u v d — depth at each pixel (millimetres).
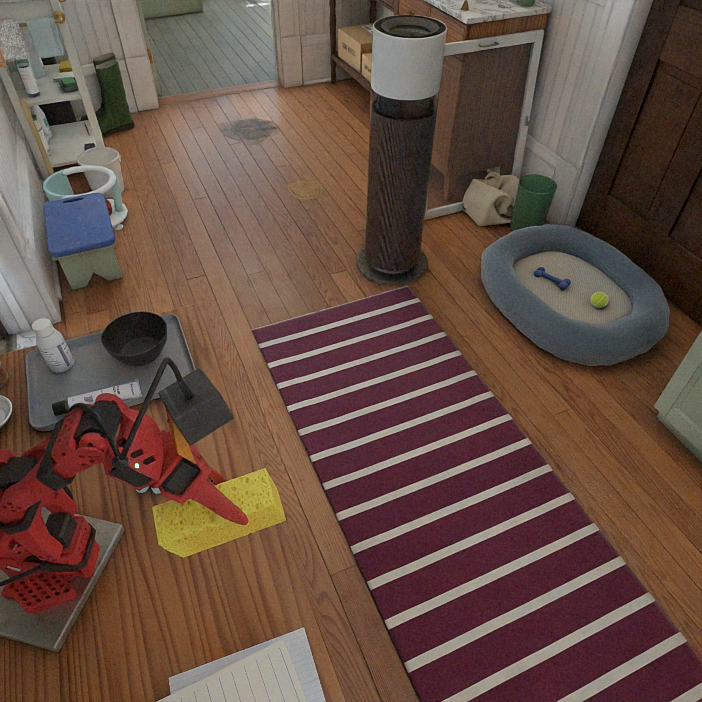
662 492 1758
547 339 2095
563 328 2052
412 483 1763
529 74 2534
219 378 1003
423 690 1367
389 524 1668
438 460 1822
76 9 3145
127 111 3359
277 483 1765
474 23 2305
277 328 2230
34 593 712
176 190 2950
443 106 2470
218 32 4651
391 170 2094
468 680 1387
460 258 2573
